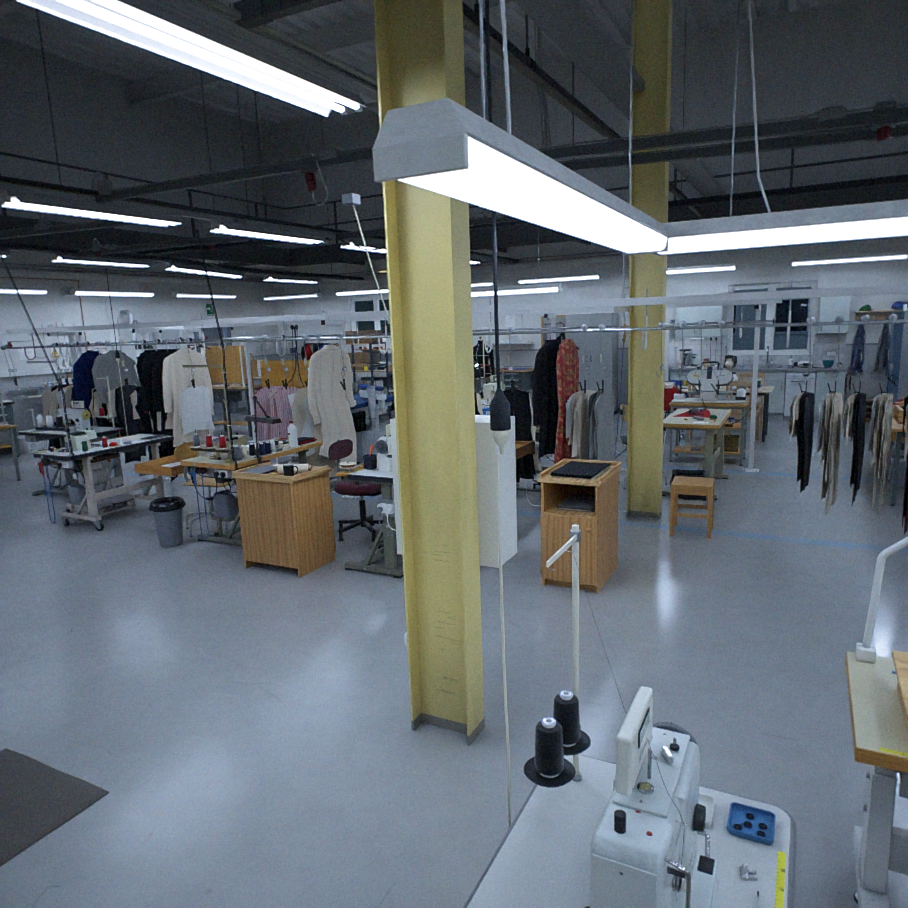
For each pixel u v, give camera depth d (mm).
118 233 11493
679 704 3298
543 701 3369
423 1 2579
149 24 2330
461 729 3131
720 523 6132
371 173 15072
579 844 1407
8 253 8699
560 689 3472
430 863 2381
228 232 7223
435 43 2588
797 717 3157
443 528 2975
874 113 3608
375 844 2478
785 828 1430
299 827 2577
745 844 1391
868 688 1946
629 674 3593
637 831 945
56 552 6013
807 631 4001
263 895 2272
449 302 2761
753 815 1461
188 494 8007
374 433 9009
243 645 4092
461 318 2733
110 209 5803
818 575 4841
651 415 6223
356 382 13686
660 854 904
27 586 5208
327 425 6956
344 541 6019
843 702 3263
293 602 4711
